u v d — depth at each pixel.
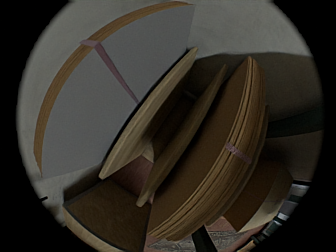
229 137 0.106
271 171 0.275
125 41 0.081
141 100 0.234
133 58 0.116
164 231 0.068
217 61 0.291
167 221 0.076
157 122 0.417
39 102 0.051
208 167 0.104
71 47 0.072
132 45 0.096
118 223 0.205
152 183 0.167
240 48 0.185
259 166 0.393
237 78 0.174
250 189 0.340
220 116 0.170
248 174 0.176
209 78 0.401
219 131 0.139
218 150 0.109
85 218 0.108
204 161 0.124
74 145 0.087
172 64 0.260
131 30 0.074
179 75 0.267
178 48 0.217
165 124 0.604
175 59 0.253
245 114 0.112
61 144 0.061
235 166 0.097
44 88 0.055
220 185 0.089
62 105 0.052
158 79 0.246
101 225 0.132
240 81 0.150
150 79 0.207
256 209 0.185
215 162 0.099
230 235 0.350
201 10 0.138
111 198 0.358
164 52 0.177
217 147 0.116
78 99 0.071
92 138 0.126
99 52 0.063
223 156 0.099
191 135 0.190
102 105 0.117
